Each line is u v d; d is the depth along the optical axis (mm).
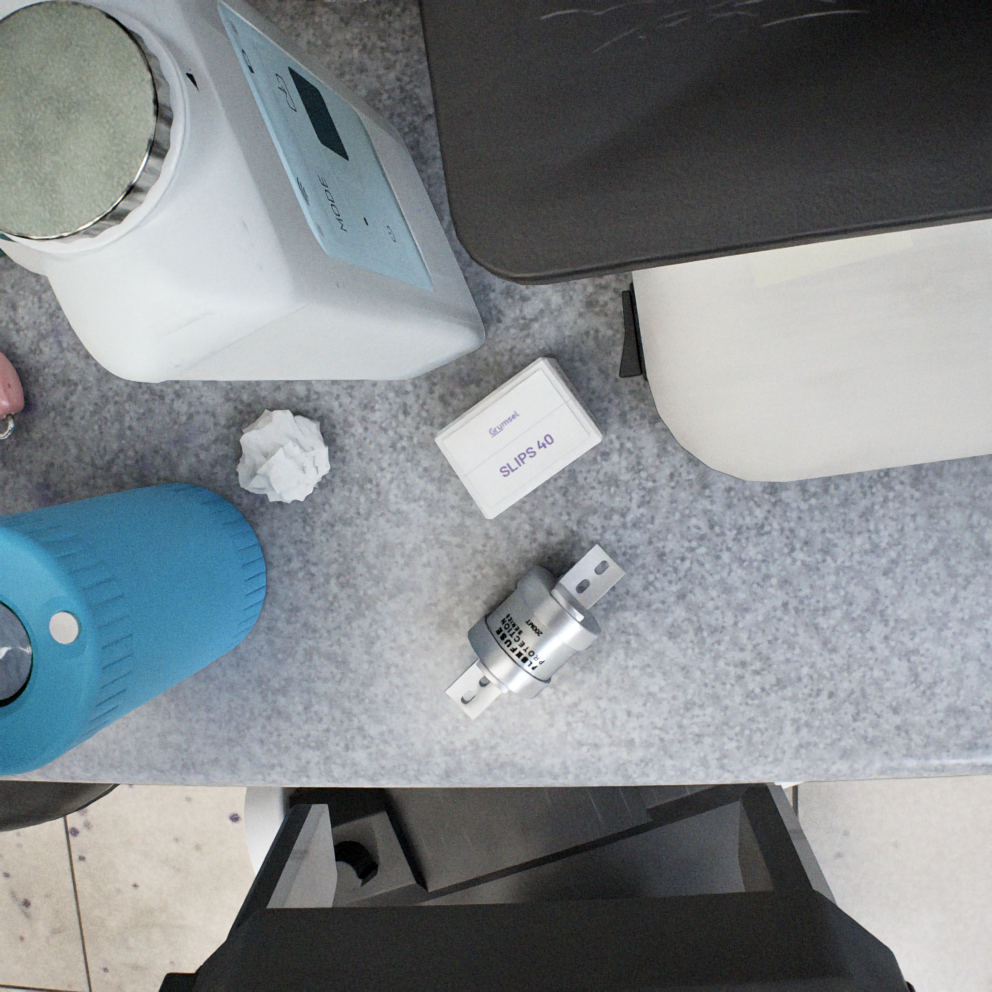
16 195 165
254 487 361
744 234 169
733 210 169
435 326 288
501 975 165
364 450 372
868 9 163
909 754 354
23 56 163
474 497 340
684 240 170
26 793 737
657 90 169
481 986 163
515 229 174
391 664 378
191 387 380
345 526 376
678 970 163
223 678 388
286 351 215
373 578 376
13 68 164
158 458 384
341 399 372
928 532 347
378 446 372
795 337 295
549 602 339
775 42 165
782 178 167
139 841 1408
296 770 387
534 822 1124
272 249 180
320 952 172
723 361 301
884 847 1261
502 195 174
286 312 183
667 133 169
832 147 166
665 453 357
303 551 379
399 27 357
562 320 358
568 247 173
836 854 1270
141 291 173
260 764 389
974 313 287
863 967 166
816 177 166
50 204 165
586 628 341
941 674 350
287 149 212
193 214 174
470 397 365
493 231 175
